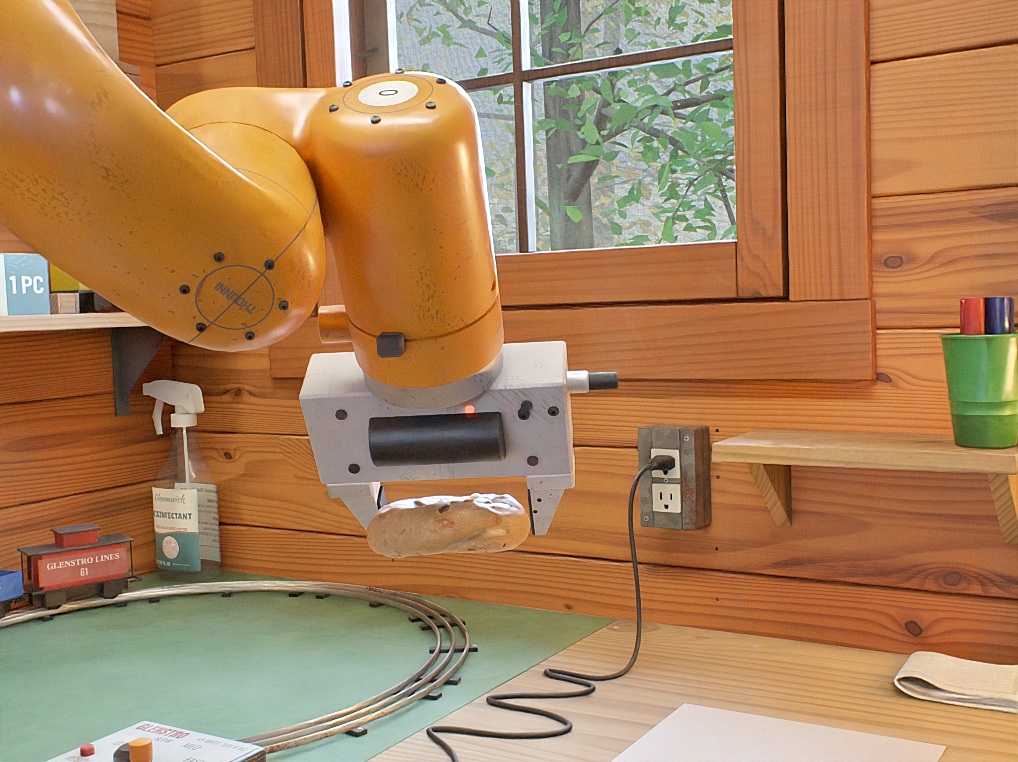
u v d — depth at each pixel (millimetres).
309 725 1056
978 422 1077
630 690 1143
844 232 1216
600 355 1376
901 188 1201
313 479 1651
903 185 1199
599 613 1426
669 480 1309
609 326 1367
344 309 571
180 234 428
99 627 1446
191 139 420
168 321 452
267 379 1682
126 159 410
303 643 1343
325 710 1116
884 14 1196
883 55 1200
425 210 497
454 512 595
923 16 1177
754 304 1273
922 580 1220
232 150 468
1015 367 1066
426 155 484
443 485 1533
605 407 1399
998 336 1056
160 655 1317
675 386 1349
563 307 1418
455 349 544
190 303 445
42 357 1589
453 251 515
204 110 501
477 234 523
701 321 1306
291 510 1677
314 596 1561
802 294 1244
